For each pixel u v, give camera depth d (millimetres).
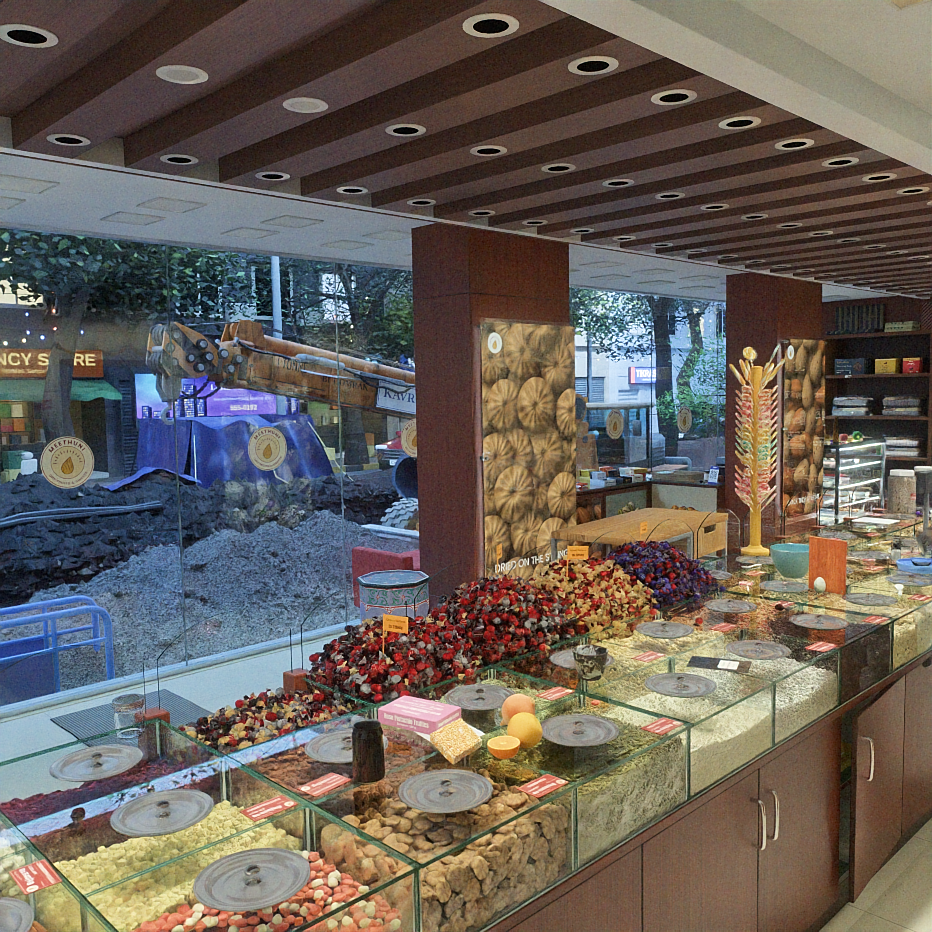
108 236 4960
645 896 1999
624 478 7754
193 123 2907
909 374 9190
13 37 2082
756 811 2357
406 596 4577
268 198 4149
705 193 3950
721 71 2412
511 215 4534
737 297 7357
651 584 3264
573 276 7306
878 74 2820
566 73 2404
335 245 5490
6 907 1393
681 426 9225
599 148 3171
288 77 2503
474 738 1939
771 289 7140
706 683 2375
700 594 3306
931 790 3349
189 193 4013
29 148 3025
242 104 2686
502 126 2976
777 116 2829
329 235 5163
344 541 6247
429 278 4912
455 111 2713
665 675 2439
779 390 7208
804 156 3426
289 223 4746
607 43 2199
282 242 5372
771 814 2420
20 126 2960
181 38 2140
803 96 2636
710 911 2211
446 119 2792
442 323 4864
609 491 7586
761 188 3969
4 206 4186
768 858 2421
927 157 3388
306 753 1957
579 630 2892
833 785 2704
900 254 6134
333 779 1827
